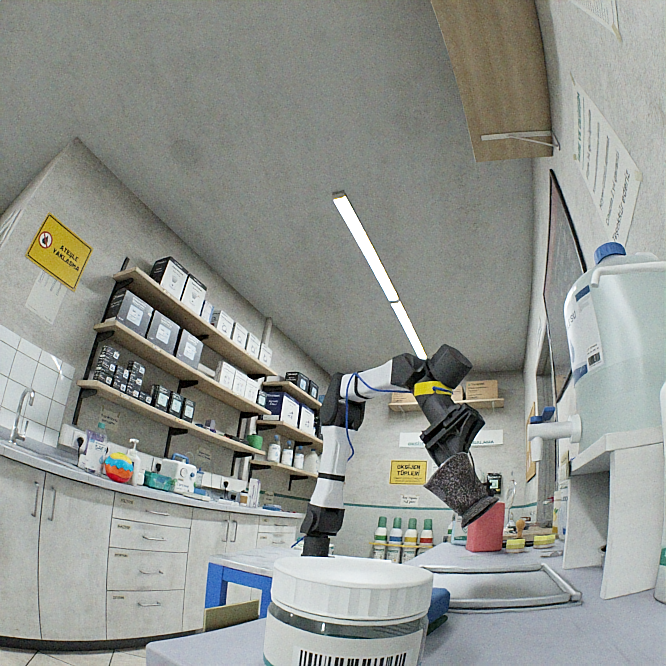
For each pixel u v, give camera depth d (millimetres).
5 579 712
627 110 445
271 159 1932
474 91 1013
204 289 2573
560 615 213
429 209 2159
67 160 1656
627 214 603
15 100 1300
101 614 1059
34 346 1520
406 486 4105
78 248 1799
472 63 915
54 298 1653
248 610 230
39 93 1318
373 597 138
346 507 4250
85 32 1050
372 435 4536
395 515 3996
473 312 3158
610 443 287
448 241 2396
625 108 450
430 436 639
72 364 1751
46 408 1554
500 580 396
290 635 136
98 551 1171
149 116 1630
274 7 1101
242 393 2942
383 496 4151
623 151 532
